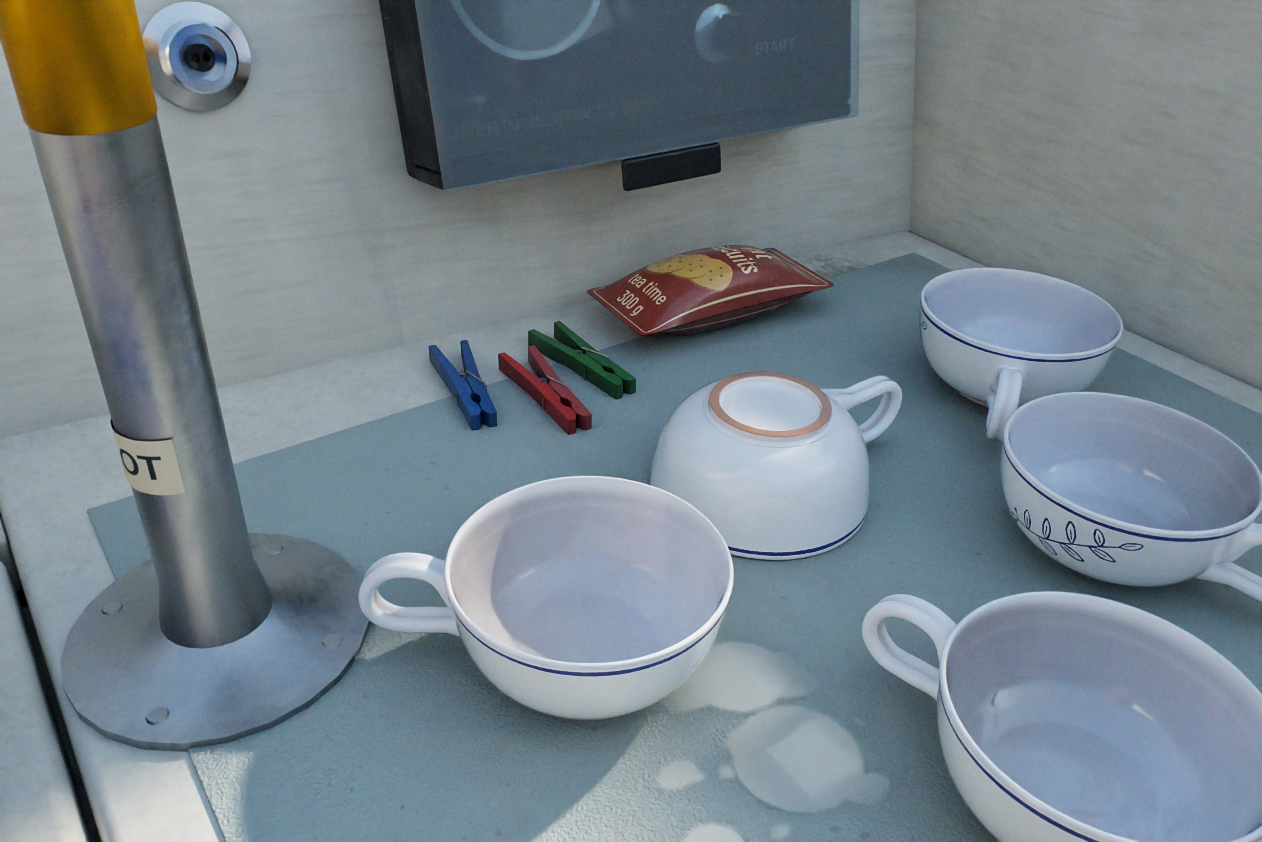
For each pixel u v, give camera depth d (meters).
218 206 0.485
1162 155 0.552
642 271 0.569
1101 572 0.388
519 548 0.381
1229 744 0.310
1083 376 0.484
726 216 0.631
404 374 0.528
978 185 0.654
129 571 0.393
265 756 0.328
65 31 0.245
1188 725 0.324
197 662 0.349
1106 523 0.372
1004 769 0.324
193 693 0.343
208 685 0.346
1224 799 0.304
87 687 0.345
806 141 0.643
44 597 0.386
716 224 0.629
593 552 0.391
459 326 0.565
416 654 0.366
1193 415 0.516
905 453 0.480
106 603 0.377
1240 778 0.302
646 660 0.307
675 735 0.340
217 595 0.345
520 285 0.576
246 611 0.354
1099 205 0.590
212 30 0.444
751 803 0.319
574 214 0.579
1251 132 0.513
